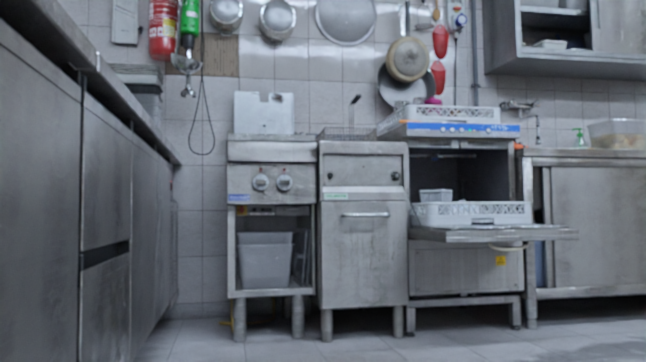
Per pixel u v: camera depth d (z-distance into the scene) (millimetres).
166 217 2129
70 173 825
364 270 2125
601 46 2827
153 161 1754
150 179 1685
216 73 2749
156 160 1833
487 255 2257
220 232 2696
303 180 2163
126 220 1283
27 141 647
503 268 2268
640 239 2418
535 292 2283
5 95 583
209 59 2746
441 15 3030
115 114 1300
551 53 2752
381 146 2174
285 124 2731
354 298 2109
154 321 1778
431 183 2844
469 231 1833
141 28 2640
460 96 3022
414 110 2316
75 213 852
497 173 2456
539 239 1886
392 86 2908
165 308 2095
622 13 2868
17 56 619
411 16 2991
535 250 2370
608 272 2373
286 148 2127
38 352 685
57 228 761
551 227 1918
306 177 2167
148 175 1642
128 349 1309
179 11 2454
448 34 3004
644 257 2417
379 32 2945
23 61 638
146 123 1452
